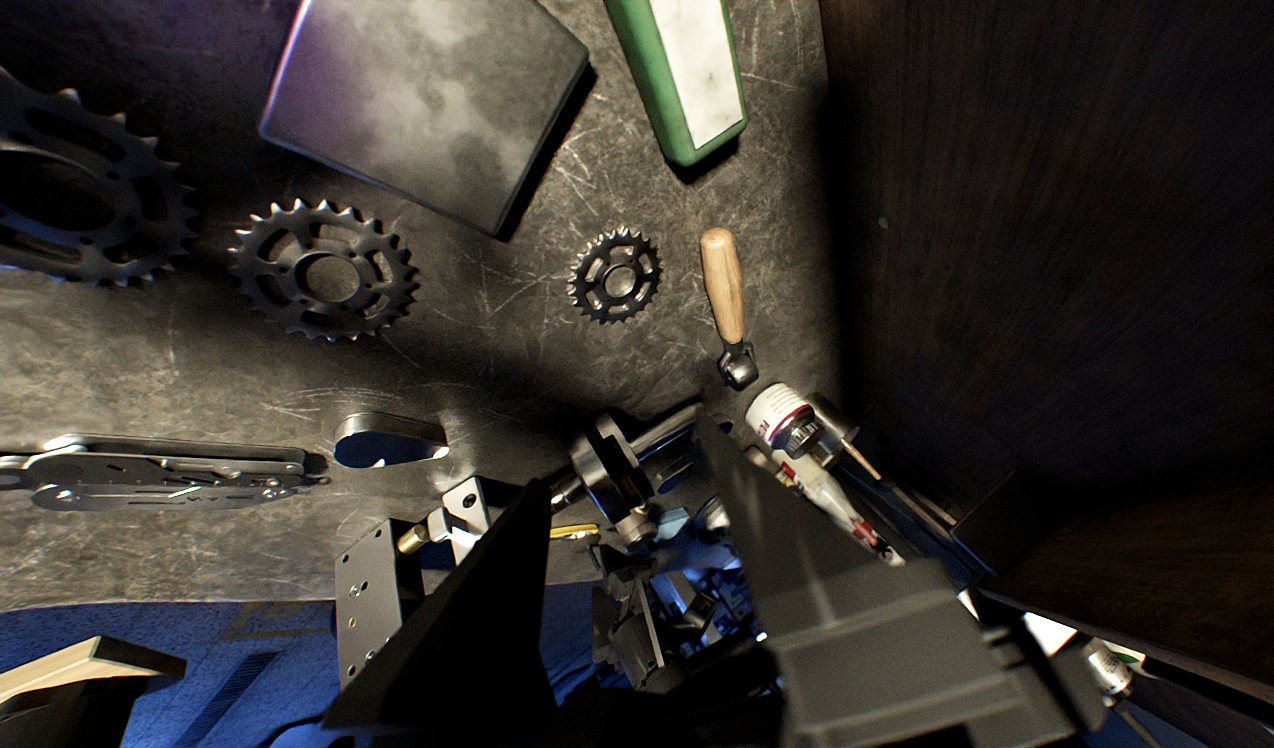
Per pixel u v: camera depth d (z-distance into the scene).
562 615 3.226
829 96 0.245
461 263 0.186
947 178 0.222
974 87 0.167
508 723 0.093
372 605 0.229
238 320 0.143
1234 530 0.149
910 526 1.572
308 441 0.195
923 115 0.202
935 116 0.197
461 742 0.080
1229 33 0.085
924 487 0.732
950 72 0.171
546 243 0.206
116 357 0.120
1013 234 0.212
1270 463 0.157
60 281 0.099
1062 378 0.261
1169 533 0.194
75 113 0.081
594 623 0.425
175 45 0.086
